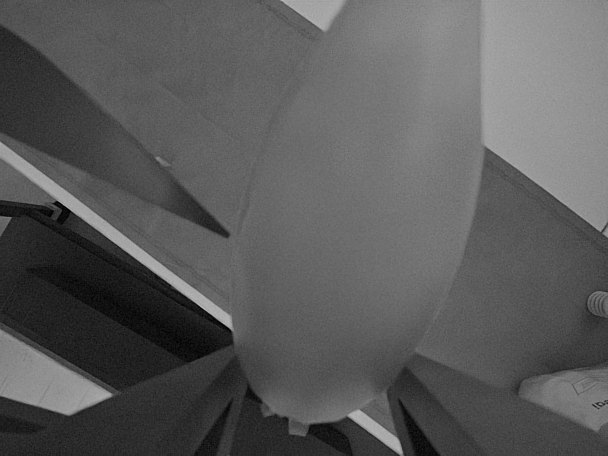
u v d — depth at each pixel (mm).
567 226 437
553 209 437
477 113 70
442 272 81
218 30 442
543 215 437
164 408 91
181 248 434
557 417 85
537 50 444
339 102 66
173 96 439
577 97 442
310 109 69
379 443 1068
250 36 442
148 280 1097
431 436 98
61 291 977
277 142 76
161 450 79
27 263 1079
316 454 968
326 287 78
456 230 77
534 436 78
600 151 440
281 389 102
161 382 104
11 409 133
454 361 431
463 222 79
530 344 432
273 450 967
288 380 98
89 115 111
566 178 439
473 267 435
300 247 76
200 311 1095
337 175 68
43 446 75
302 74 73
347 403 103
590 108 442
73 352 973
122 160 116
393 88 63
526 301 434
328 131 68
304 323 84
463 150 69
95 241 1302
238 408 130
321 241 74
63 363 517
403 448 120
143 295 1078
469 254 435
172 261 434
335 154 68
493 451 74
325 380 93
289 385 99
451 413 88
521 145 440
